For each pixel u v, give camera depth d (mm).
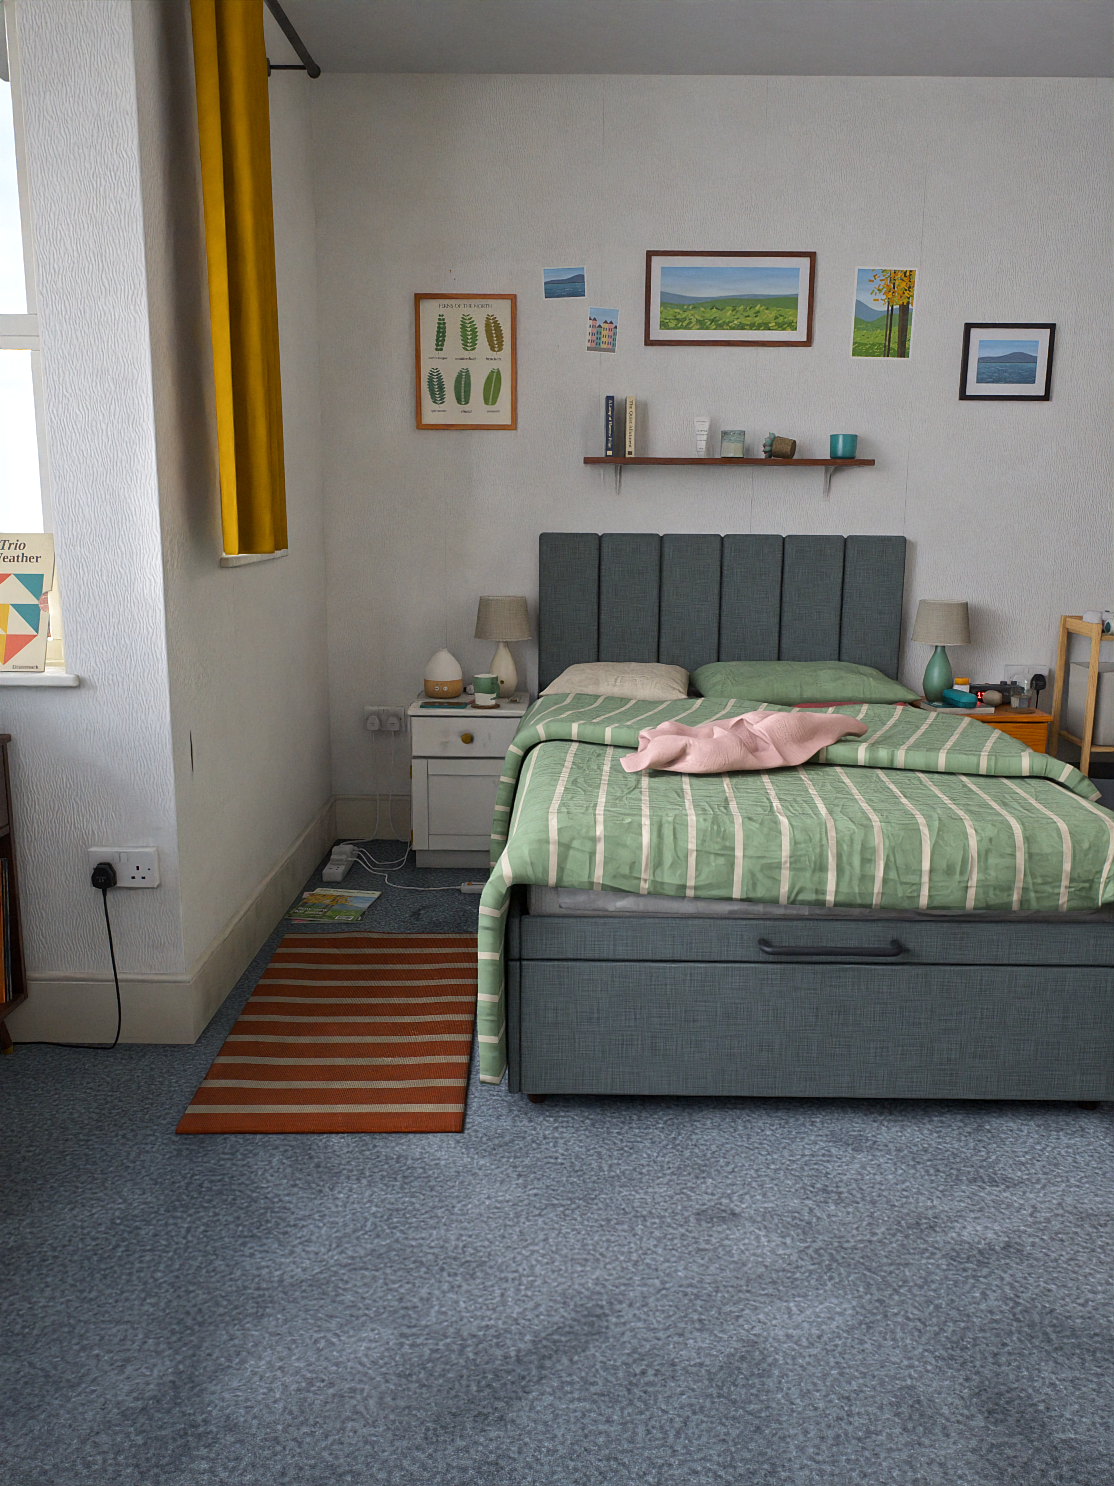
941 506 4210
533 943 2402
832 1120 2464
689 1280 1957
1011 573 4252
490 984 2374
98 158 2428
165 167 2578
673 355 4120
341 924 3562
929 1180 2250
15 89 2526
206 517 2890
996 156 3987
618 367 4129
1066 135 3973
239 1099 2509
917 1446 1618
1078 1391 1720
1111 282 4061
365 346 4124
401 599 4291
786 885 2345
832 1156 2329
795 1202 2176
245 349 2645
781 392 4140
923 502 4208
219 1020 2906
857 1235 2080
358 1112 2459
